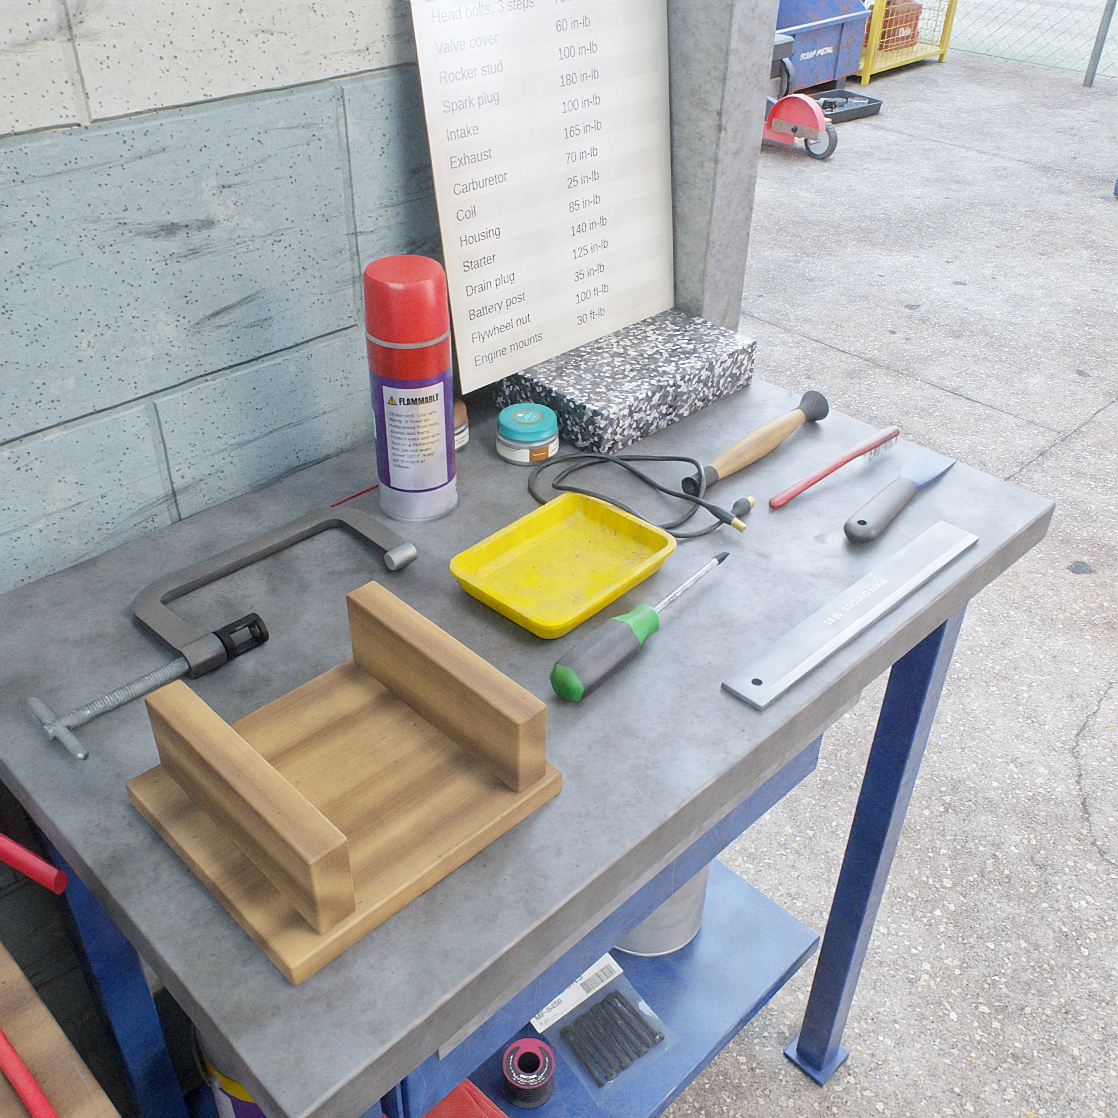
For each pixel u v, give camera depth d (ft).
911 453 3.507
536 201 3.376
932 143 16.688
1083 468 9.222
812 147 15.959
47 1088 1.990
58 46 2.398
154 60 2.548
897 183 15.153
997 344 11.116
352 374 3.338
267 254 2.961
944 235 13.572
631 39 3.443
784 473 3.395
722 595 2.900
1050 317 11.663
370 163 3.067
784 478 3.372
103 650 2.677
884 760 3.899
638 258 3.769
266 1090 1.830
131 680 2.594
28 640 2.701
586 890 2.170
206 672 2.602
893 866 5.899
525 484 3.315
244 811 2.009
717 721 2.524
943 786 6.361
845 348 10.985
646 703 2.566
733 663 2.685
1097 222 14.009
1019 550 3.236
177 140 2.662
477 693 2.211
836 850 5.974
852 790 6.320
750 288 12.157
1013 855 5.979
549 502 3.088
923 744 3.879
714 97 3.520
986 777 6.425
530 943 2.097
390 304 2.766
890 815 3.990
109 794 2.316
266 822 1.944
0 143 2.399
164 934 2.051
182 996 2.021
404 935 2.057
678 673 2.651
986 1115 4.851
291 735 2.379
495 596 2.743
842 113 17.406
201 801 2.184
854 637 2.765
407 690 2.426
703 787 2.367
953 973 5.397
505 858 2.202
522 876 2.168
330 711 2.440
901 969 5.407
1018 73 20.264
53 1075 2.009
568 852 2.217
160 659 2.655
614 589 2.779
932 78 19.903
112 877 2.150
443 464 3.069
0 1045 2.015
